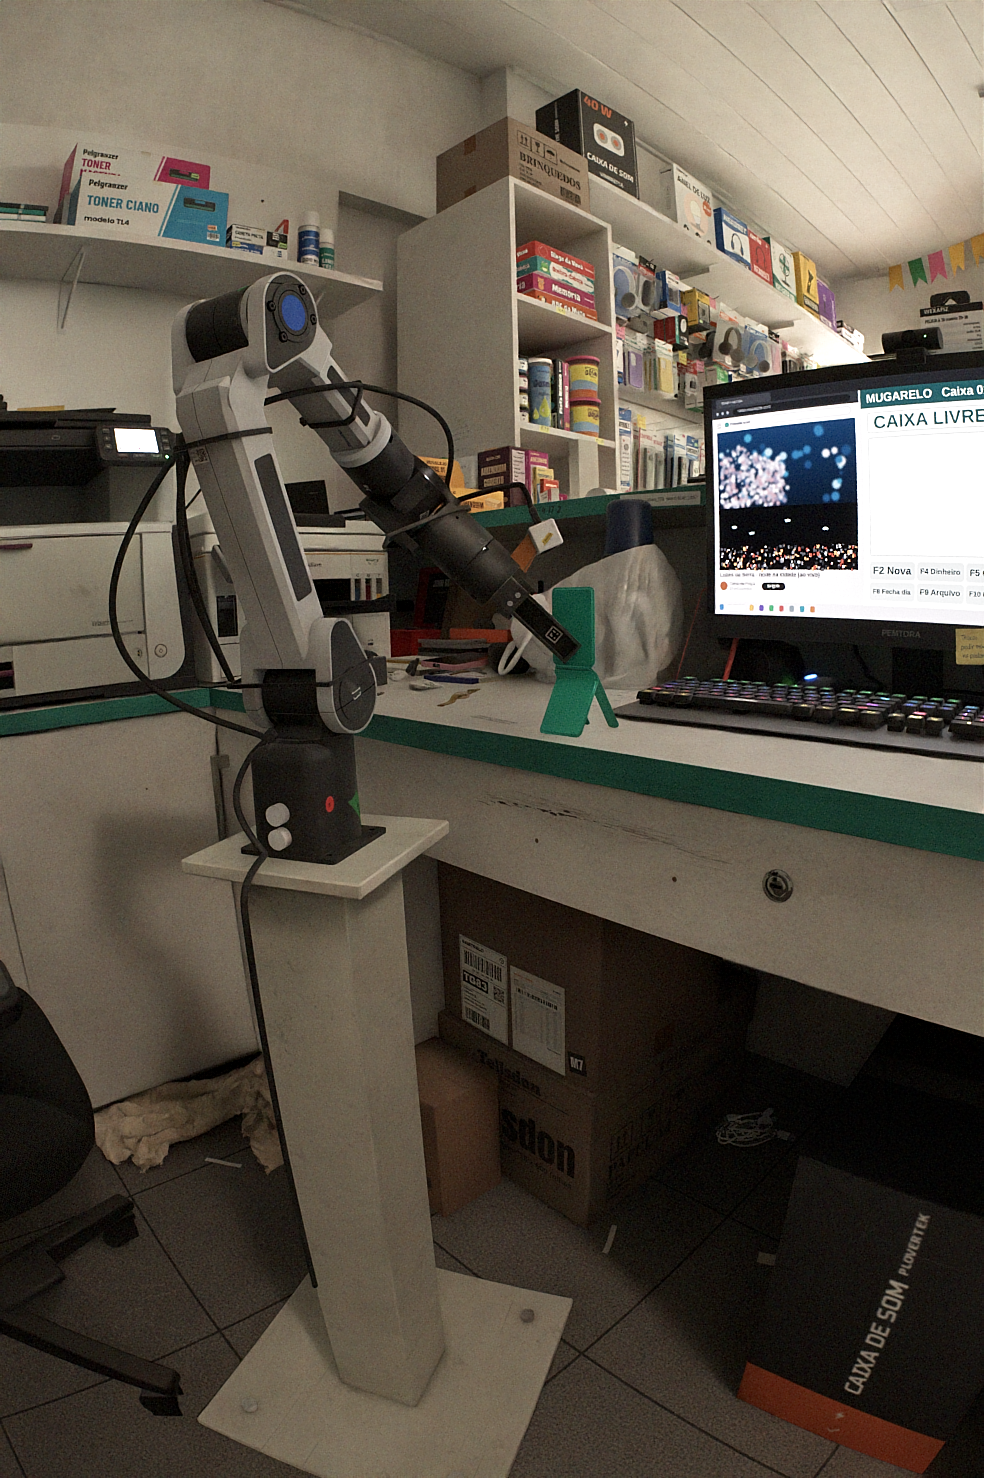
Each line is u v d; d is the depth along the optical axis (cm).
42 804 110.4
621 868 68.2
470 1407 70.6
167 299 160.8
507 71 204.2
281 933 59.4
